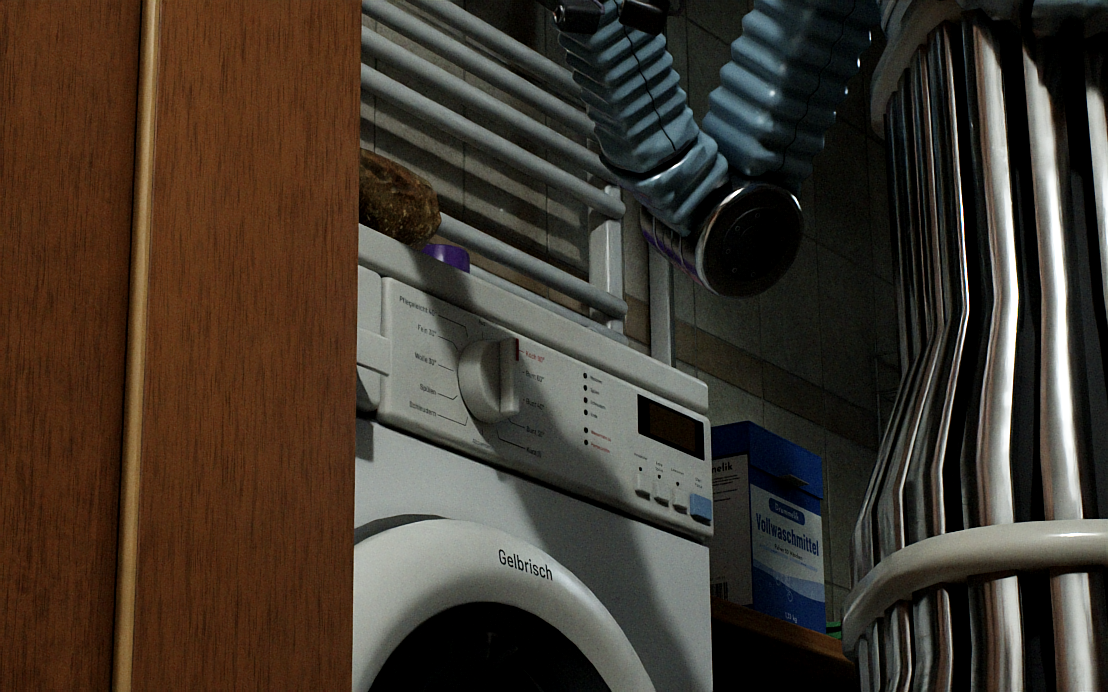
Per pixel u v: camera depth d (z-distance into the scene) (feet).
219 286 4.069
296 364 4.183
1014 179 4.735
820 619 8.414
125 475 3.838
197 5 4.161
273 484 4.080
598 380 5.981
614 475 5.959
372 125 8.811
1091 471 4.403
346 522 4.206
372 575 5.005
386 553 5.074
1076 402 4.480
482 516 5.552
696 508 6.192
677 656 6.059
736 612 7.934
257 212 4.180
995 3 4.709
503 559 5.314
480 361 5.527
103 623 3.773
